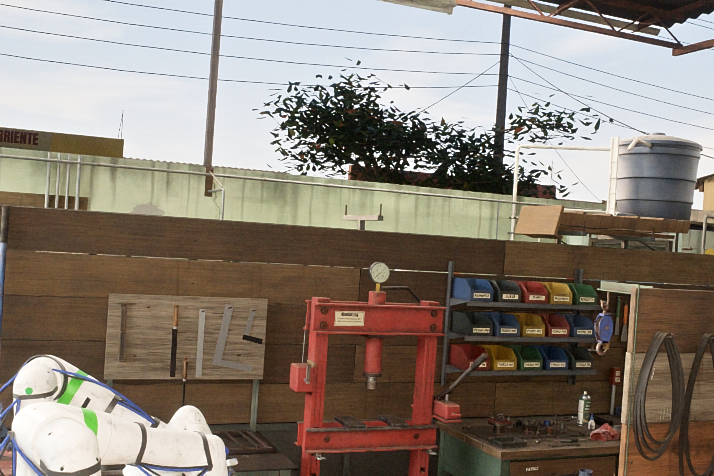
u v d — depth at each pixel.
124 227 3.839
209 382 4.014
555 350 4.681
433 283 4.471
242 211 6.607
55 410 1.725
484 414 4.618
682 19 8.228
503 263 4.638
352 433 3.887
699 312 2.446
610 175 7.257
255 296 4.091
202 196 6.480
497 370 4.392
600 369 4.921
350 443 3.885
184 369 3.879
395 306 3.916
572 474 4.026
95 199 6.170
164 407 3.933
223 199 5.979
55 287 3.729
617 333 4.945
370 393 4.345
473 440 4.102
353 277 4.290
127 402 2.440
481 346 4.521
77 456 1.613
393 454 4.439
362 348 4.321
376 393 4.359
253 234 4.079
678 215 7.316
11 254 3.653
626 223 4.747
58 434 1.624
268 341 4.123
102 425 1.837
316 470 3.834
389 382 4.435
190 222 3.957
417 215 7.208
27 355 3.690
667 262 5.099
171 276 3.929
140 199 6.297
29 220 3.678
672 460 2.422
